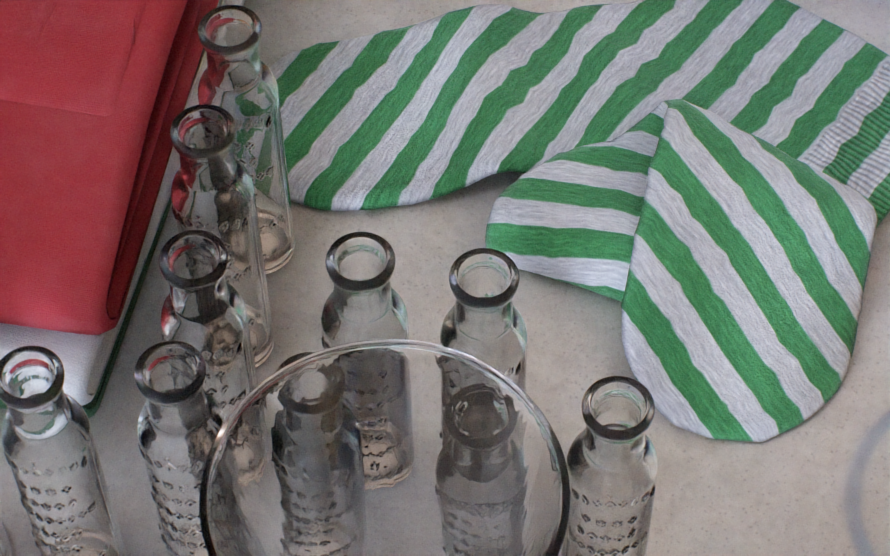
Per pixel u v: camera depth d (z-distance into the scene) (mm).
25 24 714
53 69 703
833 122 780
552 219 736
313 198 765
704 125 747
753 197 734
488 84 780
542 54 798
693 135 743
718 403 710
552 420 715
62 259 670
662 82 787
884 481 700
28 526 694
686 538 689
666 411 711
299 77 796
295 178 769
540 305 742
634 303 717
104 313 665
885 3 822
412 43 804
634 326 715
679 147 740
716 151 741
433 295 746
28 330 685
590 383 724
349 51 803
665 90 785
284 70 799
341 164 772
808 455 706
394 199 765
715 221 729
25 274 666
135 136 696
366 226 763
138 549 689
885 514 692
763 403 710
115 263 676
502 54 790
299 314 742
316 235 761
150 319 741
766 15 811
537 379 725
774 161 743
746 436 707
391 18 821
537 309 742
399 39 806
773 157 744
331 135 779
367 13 823
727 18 811
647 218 727
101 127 696
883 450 706
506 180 774
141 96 703
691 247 724
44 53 707
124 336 737
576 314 740
